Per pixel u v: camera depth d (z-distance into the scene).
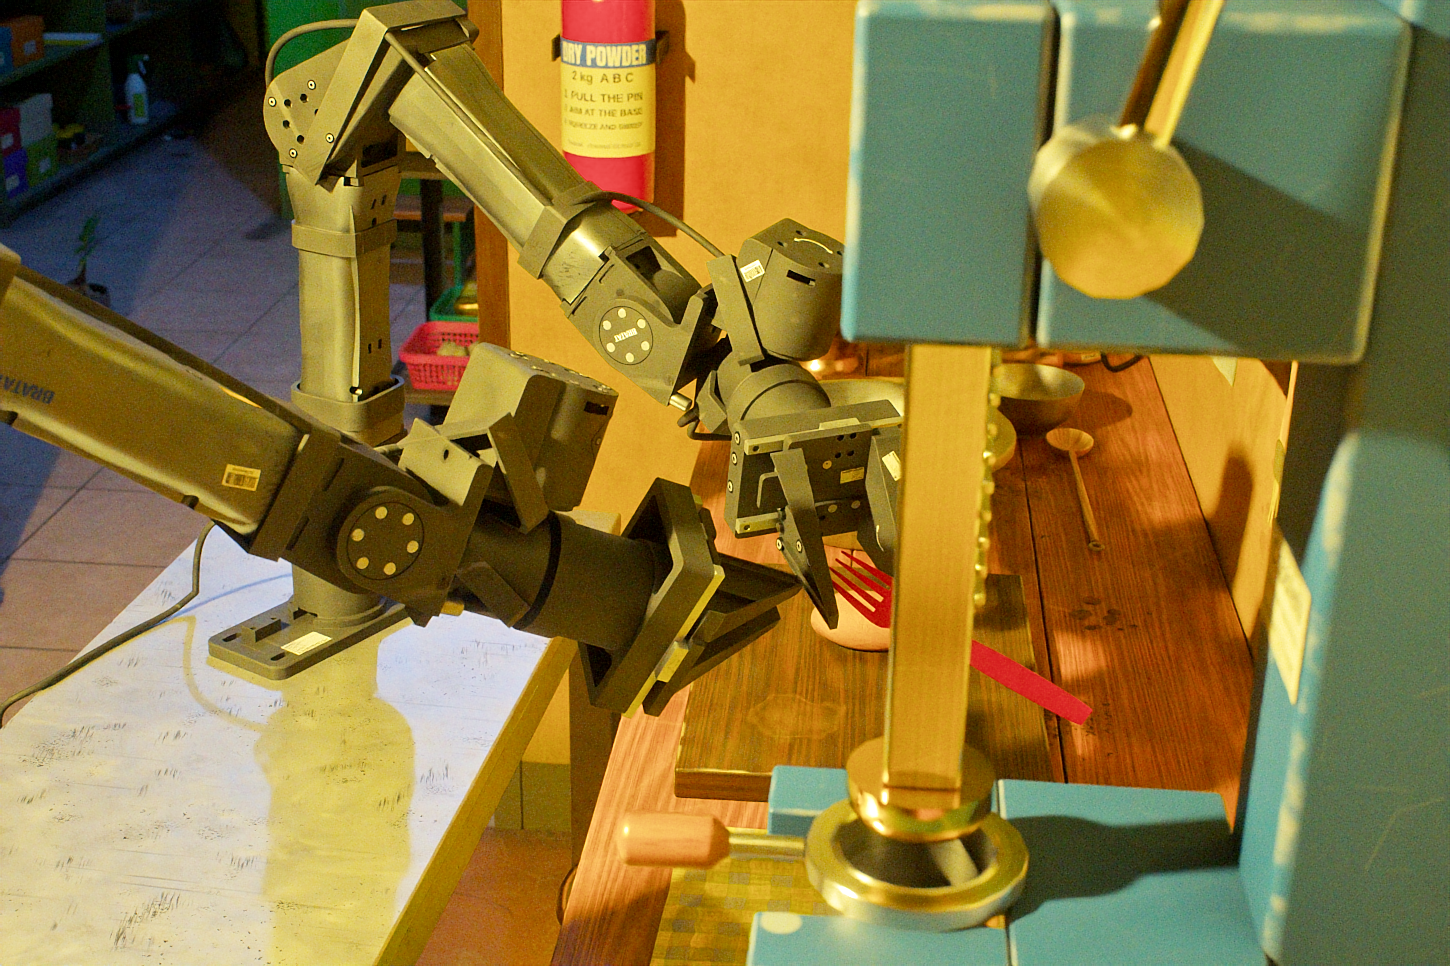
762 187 2.370
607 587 0.939
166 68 7.102
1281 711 0.577
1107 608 1.497
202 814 1.167
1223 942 0.592
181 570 1.486
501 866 2.663
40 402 0.766
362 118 1.204
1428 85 0.486
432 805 1.181
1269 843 0.585
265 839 1.143
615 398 0.923
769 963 0.578
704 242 1.233
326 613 1.377
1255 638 1.428
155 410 0.794
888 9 0.482
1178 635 1.456
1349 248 0.493
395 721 1.276
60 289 0.732
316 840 1.143
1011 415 1.805
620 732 1.306
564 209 1.180
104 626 3.315
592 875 1.148
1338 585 0.539
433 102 1.193
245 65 7.839
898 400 1.718
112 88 6.386
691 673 0.977
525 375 0.891
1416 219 0.499
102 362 0.775
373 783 1.203
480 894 2.601
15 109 5.780
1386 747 0.557
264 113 1.232
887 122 0.492
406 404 4.363
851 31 2.289
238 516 0.830
